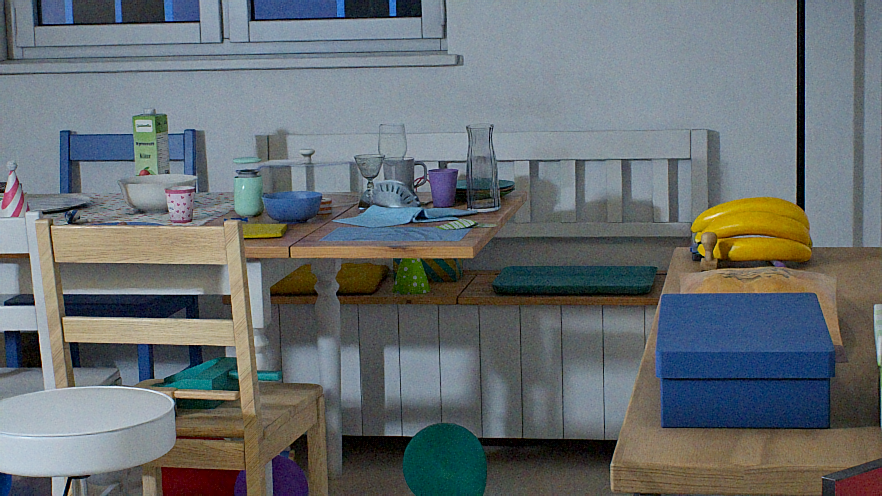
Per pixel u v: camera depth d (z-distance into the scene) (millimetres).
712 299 2009
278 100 5314
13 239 3656
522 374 4897
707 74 5092
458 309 4898
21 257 4049
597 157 5130
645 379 1980
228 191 5384
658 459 1669
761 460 1656
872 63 5011
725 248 2641
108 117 5411
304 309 4972
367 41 5418
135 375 5529
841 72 5029
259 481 3554
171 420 3274
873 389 1906
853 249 2779
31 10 5558
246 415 3532
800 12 4787
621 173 5134
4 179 5498
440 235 4029
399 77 5242
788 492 1642
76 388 3452
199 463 3587
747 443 1714
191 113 5365
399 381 4959
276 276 4190
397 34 5377
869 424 1769
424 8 5351
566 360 4870
